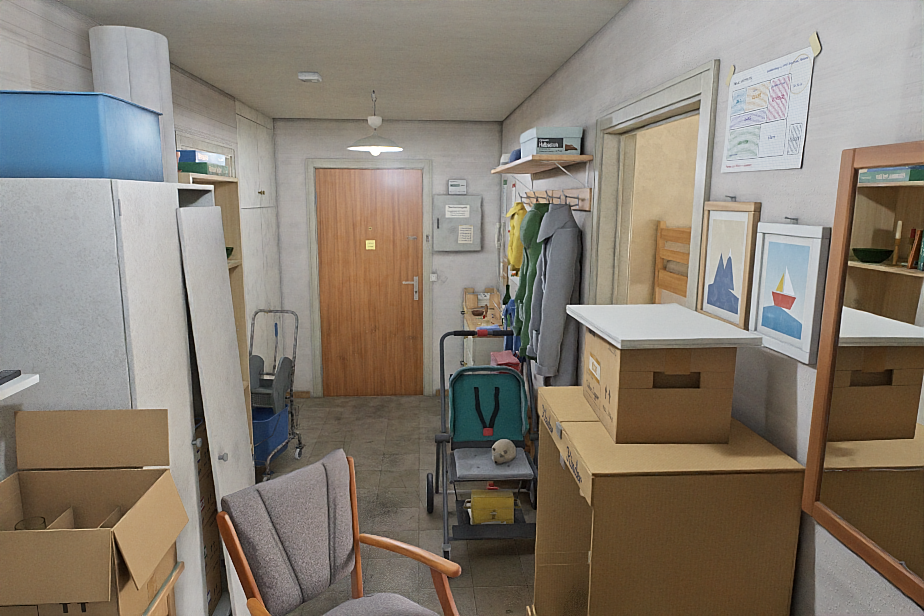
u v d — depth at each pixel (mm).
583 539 1615
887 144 882
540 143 2528
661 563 1097
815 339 1066
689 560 1099
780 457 1124
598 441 1193
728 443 1183
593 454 1132
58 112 1584
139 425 1645
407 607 1930
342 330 5364
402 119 5075
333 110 4577
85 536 1340
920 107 848
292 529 1849
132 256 1644
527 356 2929
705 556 1100
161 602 1565
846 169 963
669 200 4579
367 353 5414
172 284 1912
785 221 1163
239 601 2239
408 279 5320
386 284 5316
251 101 4170
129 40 1993
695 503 1080
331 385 5445
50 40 2002
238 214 3071
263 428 3744
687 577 1105
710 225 1440
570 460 1209
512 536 2862
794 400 1138
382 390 5482
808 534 1098
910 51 865
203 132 3415
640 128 2096
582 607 1650
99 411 1636
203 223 2135
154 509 1530
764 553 1106
